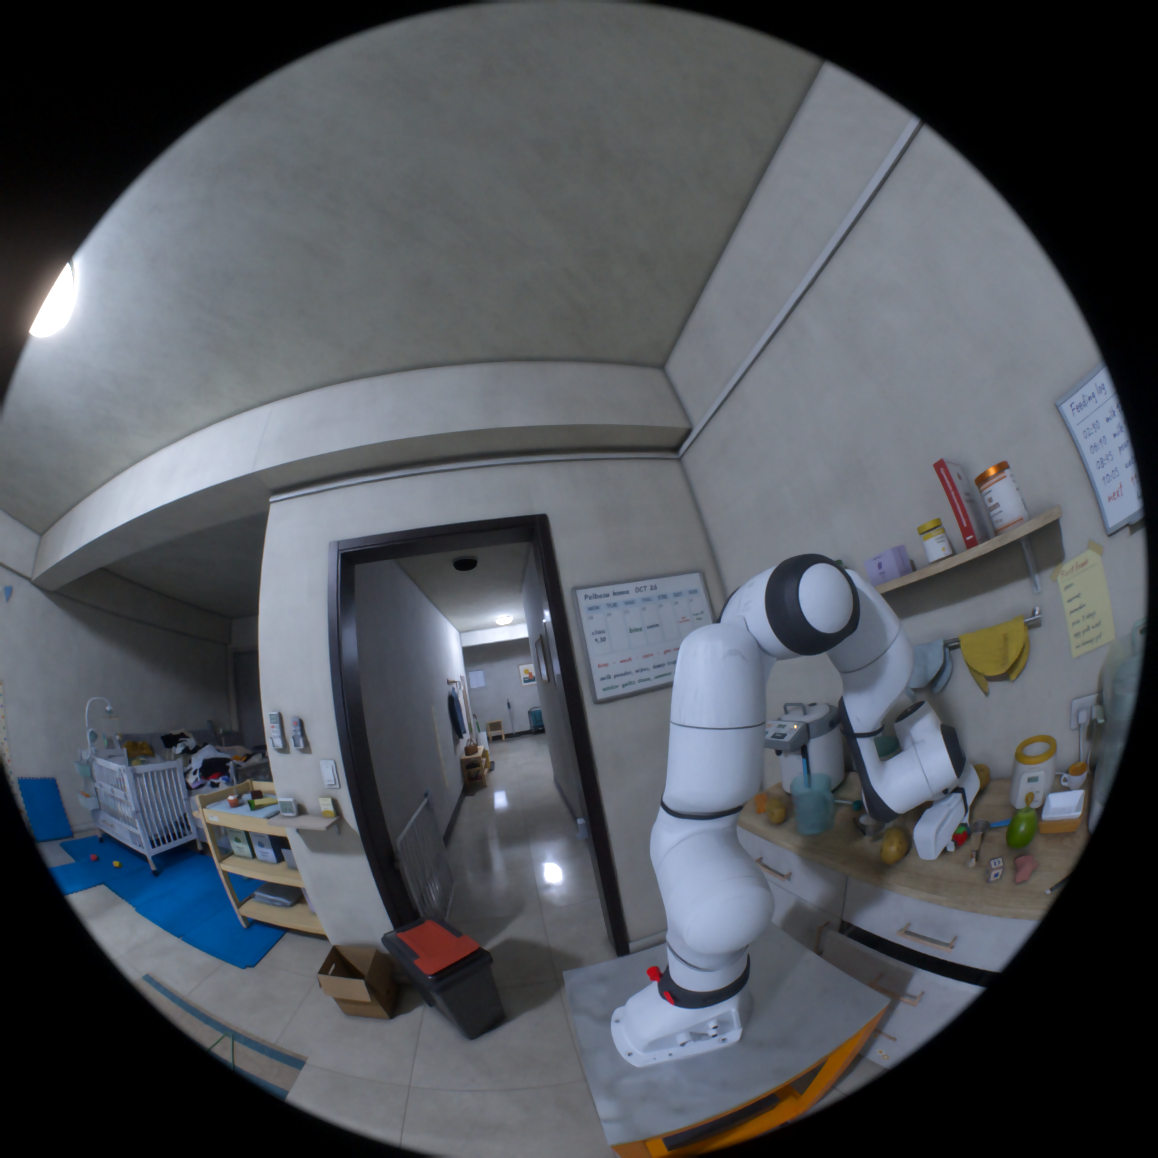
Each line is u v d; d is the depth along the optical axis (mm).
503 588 4233
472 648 8298
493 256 922
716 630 330
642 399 1553
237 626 4133
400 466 1441
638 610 1419
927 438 494
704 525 1624
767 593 296
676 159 524
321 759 1033
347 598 1303
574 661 1325
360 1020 408
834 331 657
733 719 286
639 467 1658
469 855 2162
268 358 984
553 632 1340
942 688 513
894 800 268
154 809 954
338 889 857
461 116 319
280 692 1070
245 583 3125
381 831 1057
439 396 1360
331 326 996
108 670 1437
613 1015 236
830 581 252
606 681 1311
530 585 3404
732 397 1225
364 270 813
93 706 1066
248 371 984
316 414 1239
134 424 745
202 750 2048
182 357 680
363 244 704
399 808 1676
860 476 747
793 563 277
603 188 673
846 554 851
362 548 1301
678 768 307
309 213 479
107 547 895
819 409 830
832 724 770
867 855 393
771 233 665
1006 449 270
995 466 275
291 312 837
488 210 720
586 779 1185
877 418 632
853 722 321
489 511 1450
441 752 3185
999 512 288
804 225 525
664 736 1292
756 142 360
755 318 946
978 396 301
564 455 1580
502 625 6996
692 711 310
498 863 2016
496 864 2002
